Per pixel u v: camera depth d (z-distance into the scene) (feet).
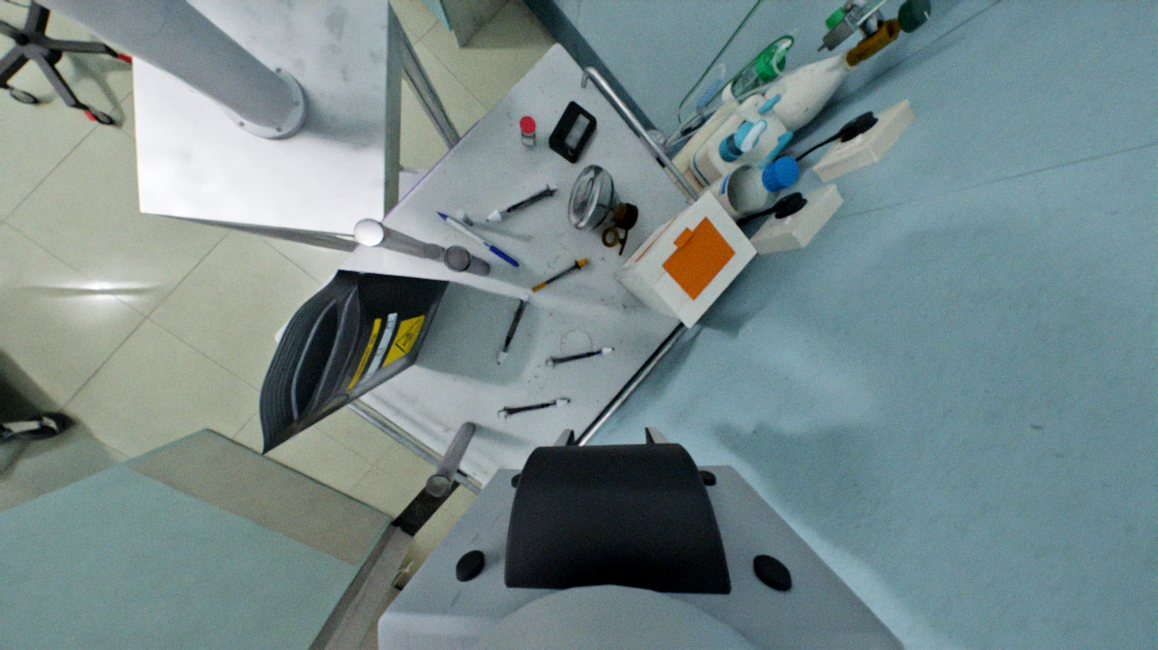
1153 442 0.368
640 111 3.938
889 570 0.468
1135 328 0.441
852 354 0.772
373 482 4.292
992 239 0.698
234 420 3.840
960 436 0.512
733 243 0.992
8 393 3.332
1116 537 0.345
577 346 1.415
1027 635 0.347
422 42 3.740
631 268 1.076
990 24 1.370
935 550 0.447
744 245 1.001
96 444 3.566
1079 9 0.991
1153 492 0.346
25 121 3.080
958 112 1.113
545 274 1.342
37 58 2.803
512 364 1.363
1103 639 0.312
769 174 1.211
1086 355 0.462
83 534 2.452
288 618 2.832
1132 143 0.607
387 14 1.394
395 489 4.368
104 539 2.504
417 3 3.672
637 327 1.465
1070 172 0.664
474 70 3.894
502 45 3.922
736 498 0.229
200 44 0.968
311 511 3.751
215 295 3.631
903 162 1.161
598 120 1.304
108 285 3.403
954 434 0.519
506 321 1.333
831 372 0.782
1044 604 0.352
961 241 0.755
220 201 1.355
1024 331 0.541
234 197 1.364
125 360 3.525
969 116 1.051
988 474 0.458
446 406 1.327
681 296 0.978
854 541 0.523
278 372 0.586
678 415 1.139
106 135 3.234
